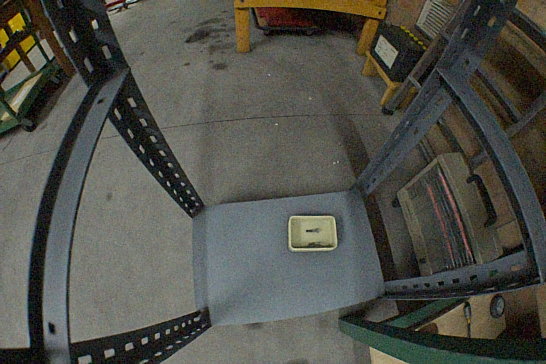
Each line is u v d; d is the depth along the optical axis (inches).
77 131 5.32
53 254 3.42
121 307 17.93
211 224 19.92
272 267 18.29
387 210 25.68
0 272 14.91
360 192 22.39
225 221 20.16
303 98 34.88
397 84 30.83
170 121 31.20
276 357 17.08
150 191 25.30
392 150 16.15
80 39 4.98
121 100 8.48
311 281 17.79
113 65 6.79
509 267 5.78
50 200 4.09
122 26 54.64
